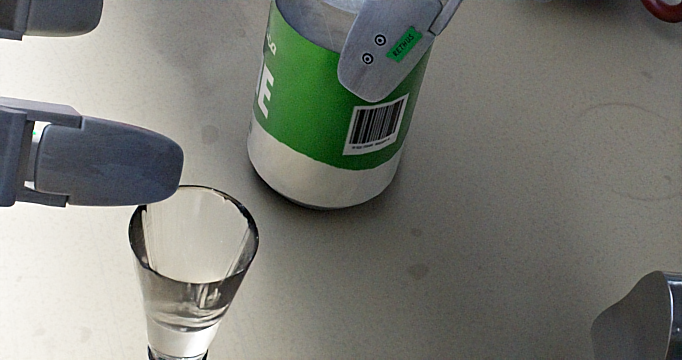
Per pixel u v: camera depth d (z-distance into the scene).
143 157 0.405
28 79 0.650
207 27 0.693
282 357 0.573
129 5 0.694
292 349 0.576
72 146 0.395
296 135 0.586
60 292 0.576
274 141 0.597
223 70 0.675
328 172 0.596
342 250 0.615
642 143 0.690
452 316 0.601
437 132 0.672
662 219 0.659
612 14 0.751
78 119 0.395
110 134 0.399
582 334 0.606
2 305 0.567
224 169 0.634
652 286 0.503
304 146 0.588
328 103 0.568
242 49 0.687
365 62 0.458
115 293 0.580
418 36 0.449
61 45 0.668
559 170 0.669
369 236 0.623
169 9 0.697
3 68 0.652
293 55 0.561
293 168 0.599
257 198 0.626
